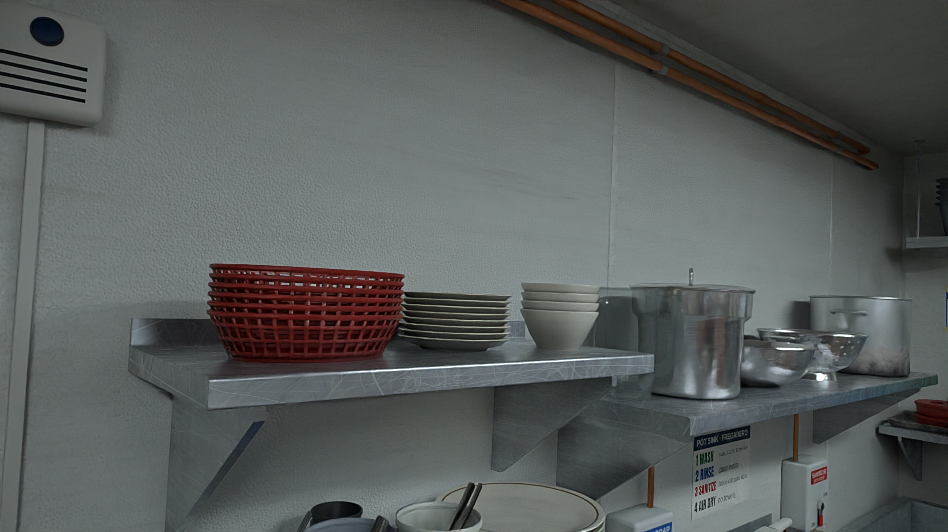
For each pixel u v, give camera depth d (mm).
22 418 712
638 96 1482
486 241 1174
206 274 850
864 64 1710
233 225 874
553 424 1071
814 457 2001
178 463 789
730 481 1752
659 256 1536
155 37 810
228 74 870
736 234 1780
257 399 593
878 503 2510
